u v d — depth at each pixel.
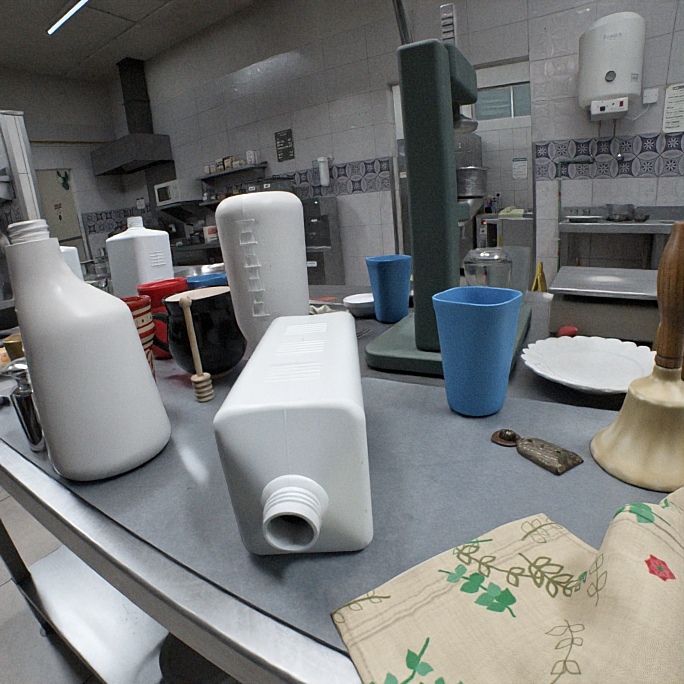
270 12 3.586
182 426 0.379
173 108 4.639
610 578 0.143
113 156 4.670
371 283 0.650
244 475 0.191
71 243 6.951
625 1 2.294
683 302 0.212
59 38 3.719
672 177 2.484
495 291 0.348
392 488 0.268
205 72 4.221
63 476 0.293
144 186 5.370
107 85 5.131
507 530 0.214
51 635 1.054
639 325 0.447
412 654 0.155
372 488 0.271
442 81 0.353
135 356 0.301
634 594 0.131
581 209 2.857
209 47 4.079
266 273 0.367
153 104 4.790
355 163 3.723
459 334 0.319
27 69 4.251
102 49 4.068
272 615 0.184
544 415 0.333
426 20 2.947
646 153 2.520
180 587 0.205
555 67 2.625
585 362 0.408
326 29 3.382
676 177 2.472
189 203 4.644
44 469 0.319
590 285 0.489
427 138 0.375
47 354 0.258
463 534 0.221
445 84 0.360
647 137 2.484
